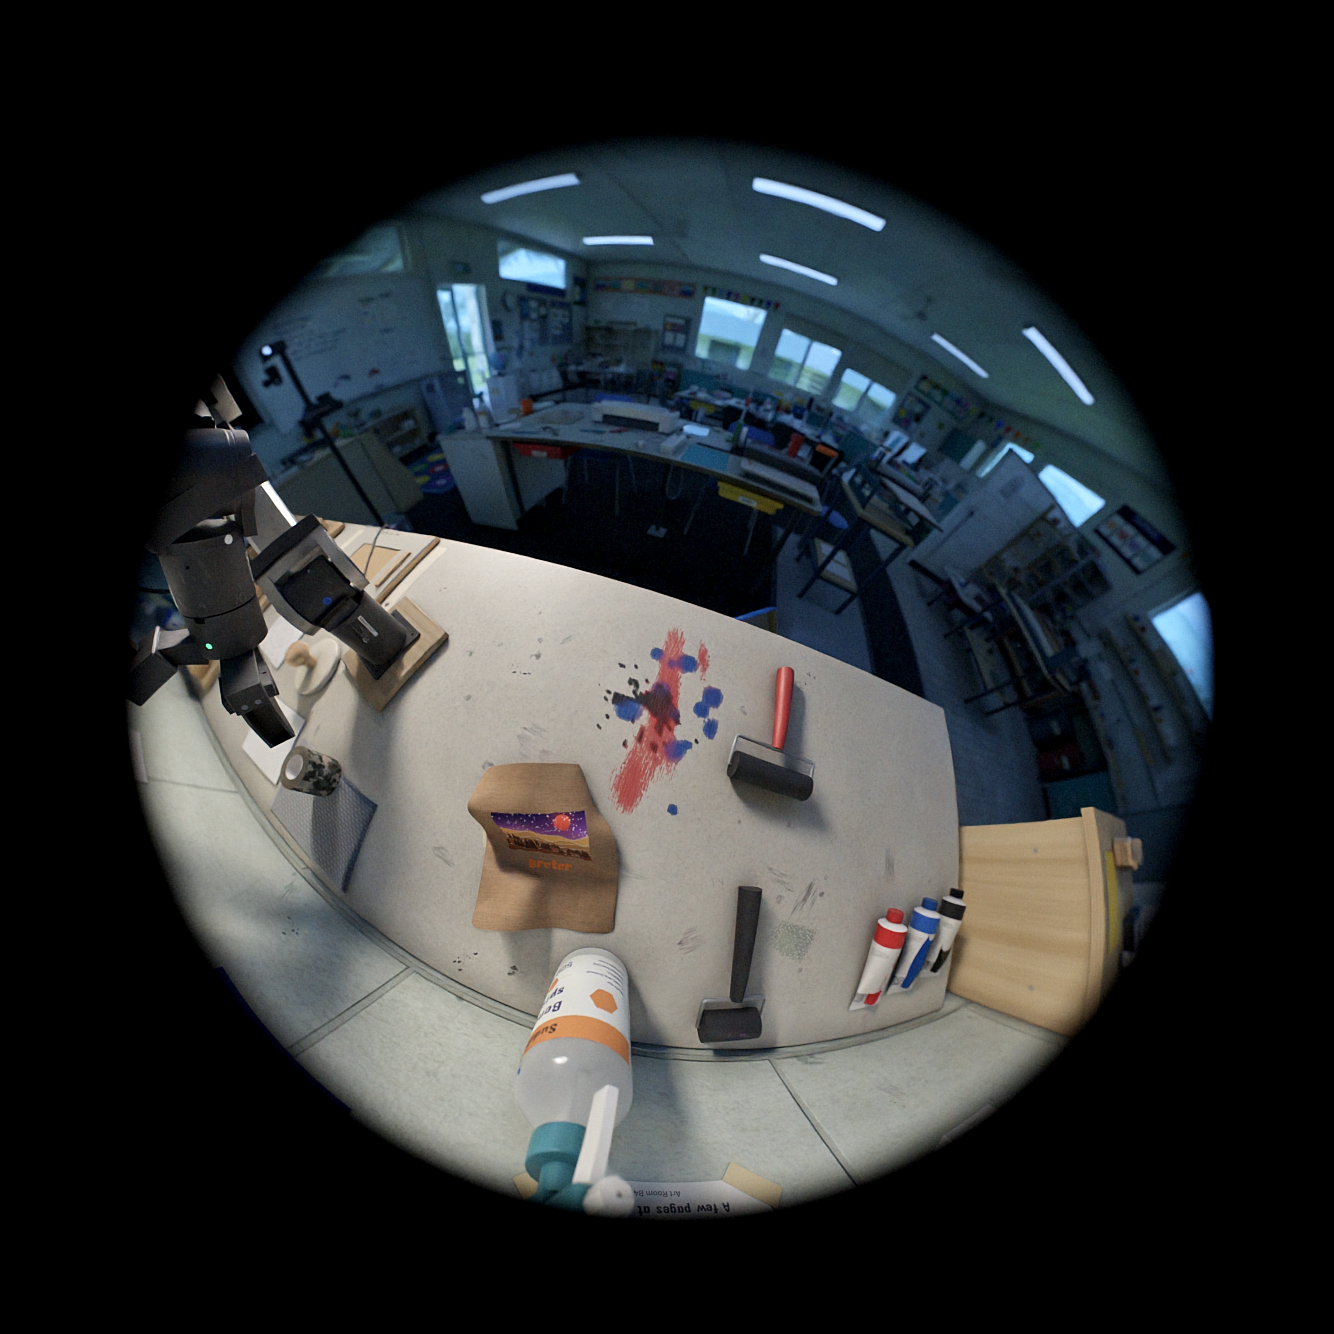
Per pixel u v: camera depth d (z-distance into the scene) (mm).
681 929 203
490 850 205
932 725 373
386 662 250
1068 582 1405
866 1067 94
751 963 191
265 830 118
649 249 1662
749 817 265
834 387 3506
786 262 1358
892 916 198
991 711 1530
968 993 148
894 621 1801
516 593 349
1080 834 124
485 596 339
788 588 1672
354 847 162
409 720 243
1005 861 217
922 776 321
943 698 1526
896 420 3505
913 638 1763
